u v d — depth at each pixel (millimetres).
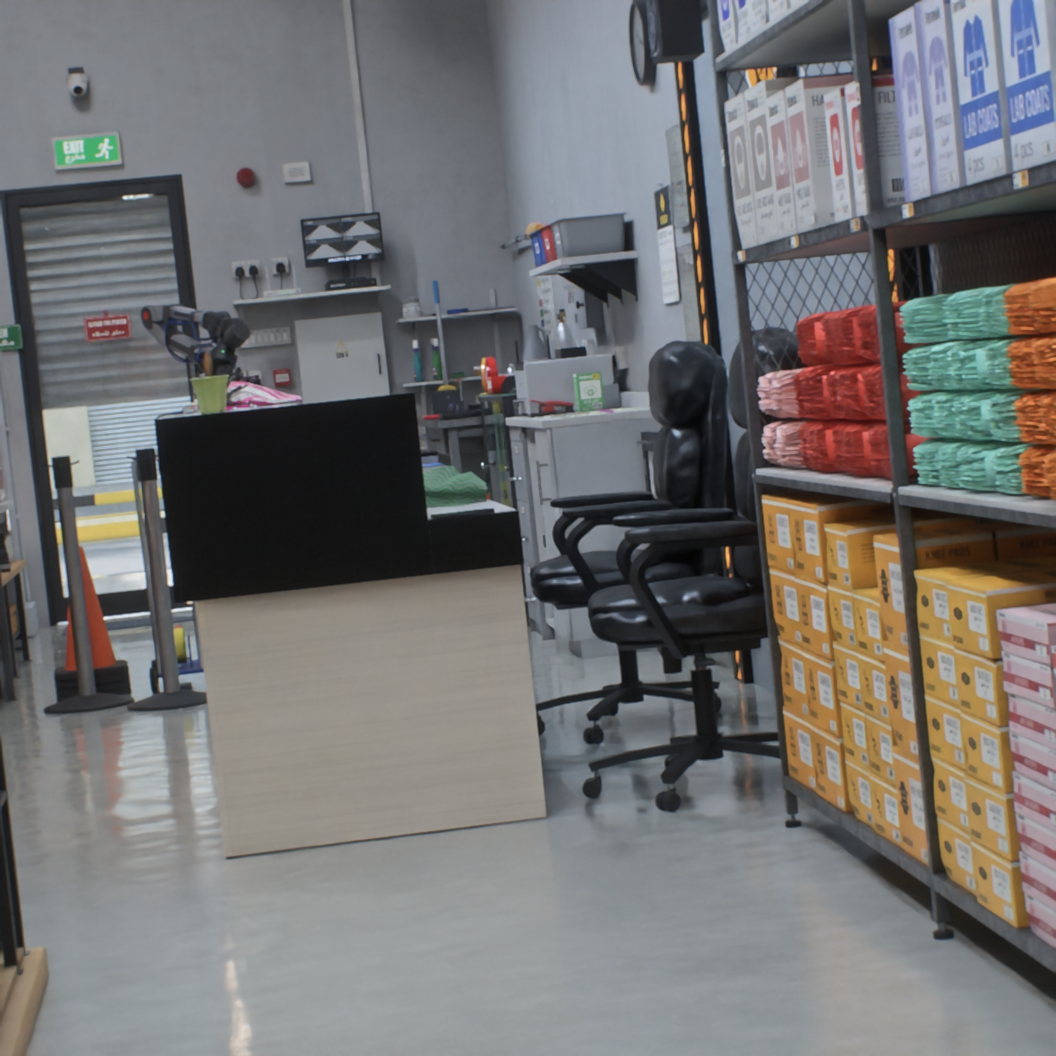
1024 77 3638
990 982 4232
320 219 13259
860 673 4971
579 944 4812
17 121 13222
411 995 4551
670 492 7323
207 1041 4377
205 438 5986
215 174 13359
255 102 13366
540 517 10155
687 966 4554
